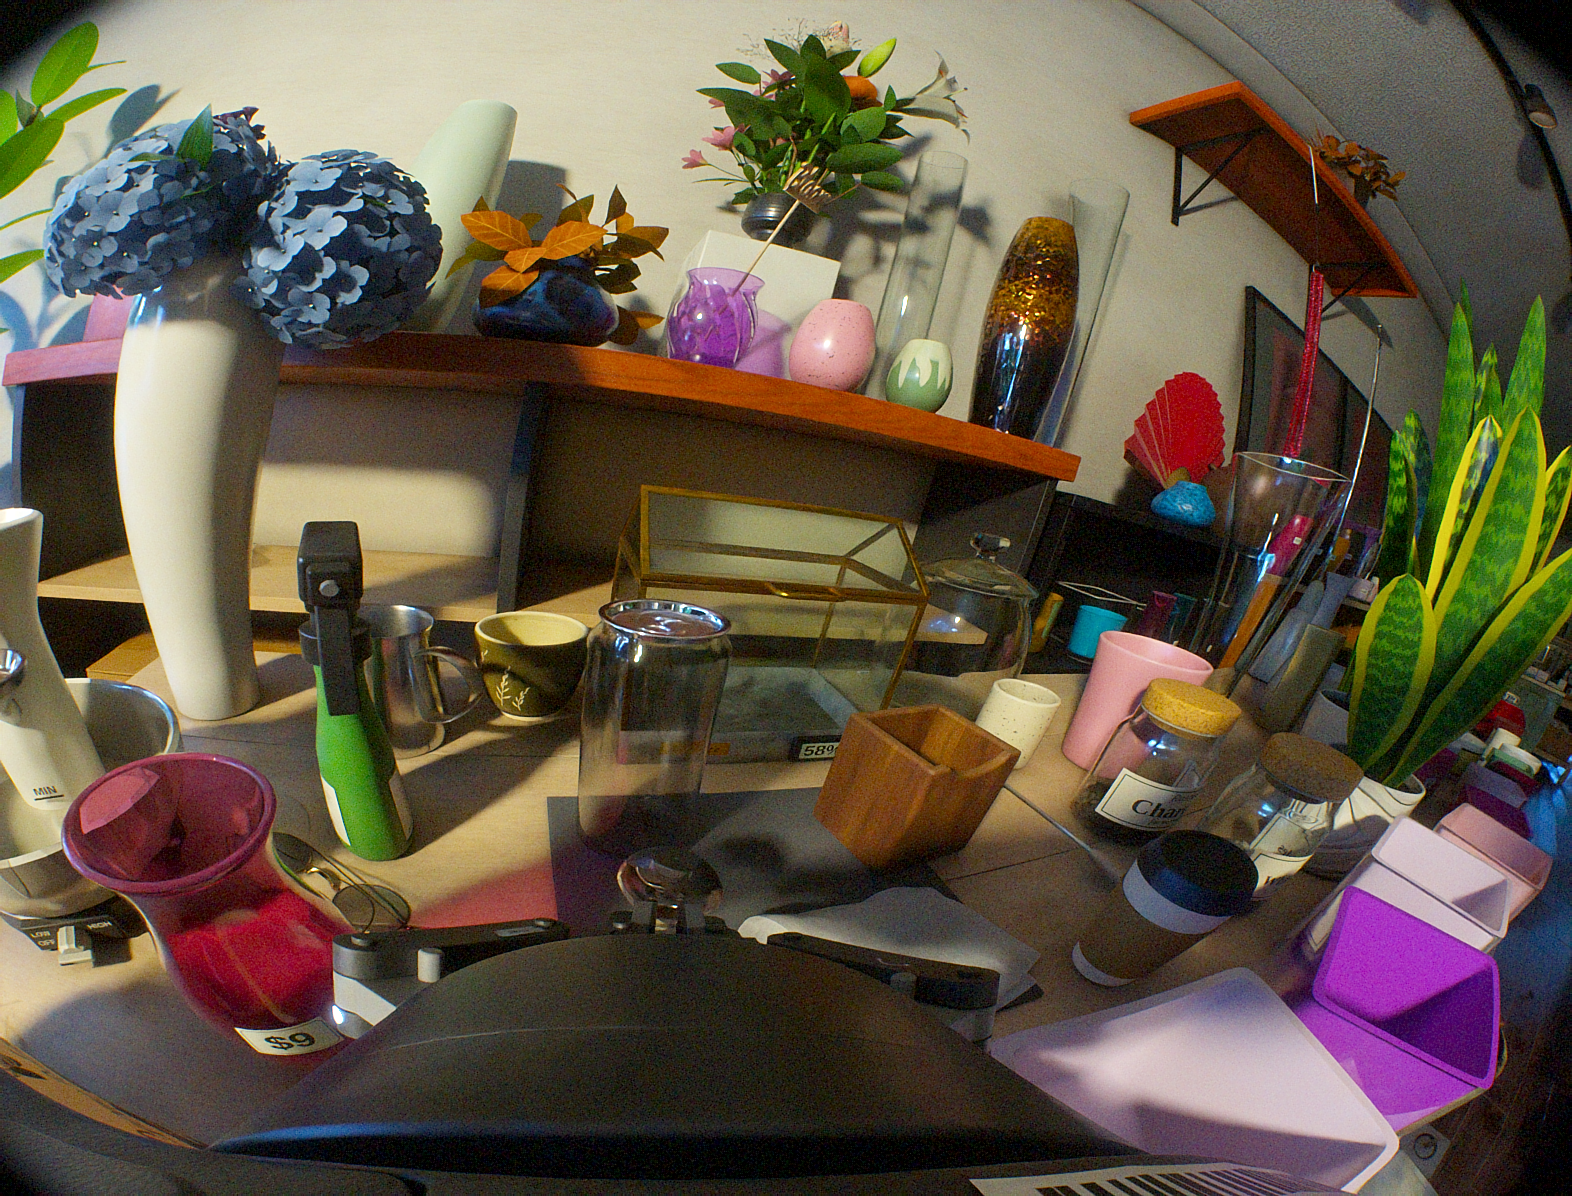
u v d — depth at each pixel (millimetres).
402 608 368
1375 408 1391
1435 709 274
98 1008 81
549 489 739
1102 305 883
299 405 567
